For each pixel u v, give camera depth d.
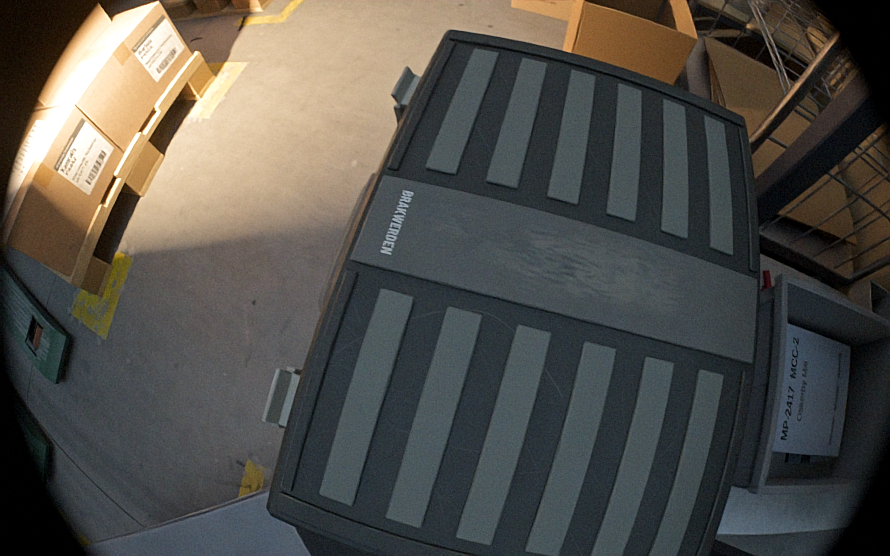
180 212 0.909
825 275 0.690
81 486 0.679
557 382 0.303
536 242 0.330
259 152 0.951
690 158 0.362
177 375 0.786
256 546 0.396
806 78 0.325
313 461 0.287
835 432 0.454
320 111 0.982
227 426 0.755
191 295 0.841
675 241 0.335
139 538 0.383
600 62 0.394
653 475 0.278
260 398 0.774
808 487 0.342
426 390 0.299
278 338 0.811
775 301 0.436
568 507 0.271
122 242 0.892
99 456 0.713
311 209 0.895
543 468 0.284
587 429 0.288
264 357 0.799
